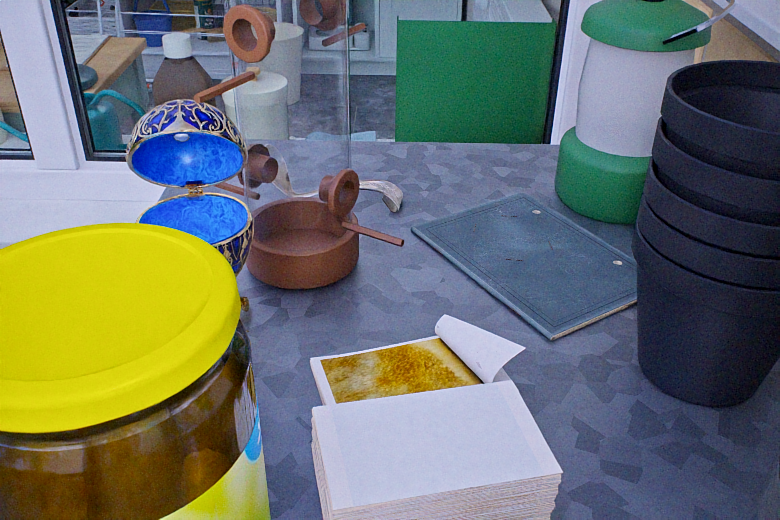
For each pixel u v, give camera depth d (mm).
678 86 363
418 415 342
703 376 378
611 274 490
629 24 483
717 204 326
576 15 1010
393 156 644
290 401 394
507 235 529
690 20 486
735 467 360
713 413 390
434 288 481
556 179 578
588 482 351
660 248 354
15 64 1055
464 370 402
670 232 346
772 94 372
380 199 579
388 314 457
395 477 311
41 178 1151
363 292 476
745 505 341
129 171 1145
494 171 622
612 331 446
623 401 397
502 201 571
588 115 533
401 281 487
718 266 334
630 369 418
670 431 379
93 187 1158
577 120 552
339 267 474
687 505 341
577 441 373
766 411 392
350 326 447
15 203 1165
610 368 418
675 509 339
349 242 473
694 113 317
